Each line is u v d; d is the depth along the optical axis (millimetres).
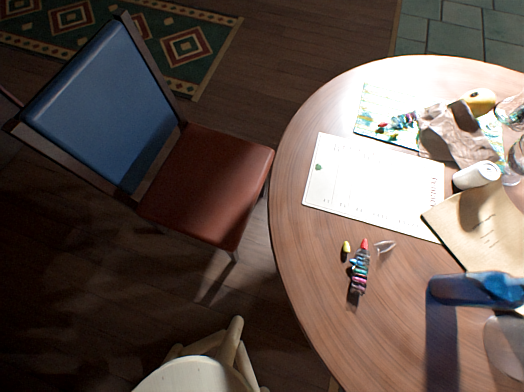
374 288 511
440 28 1991
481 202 575
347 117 688
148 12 2037
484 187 563
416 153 643
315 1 2122
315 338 474
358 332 479
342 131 669
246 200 879
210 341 976
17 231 1304
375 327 482
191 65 1796
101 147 675
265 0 2123
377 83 740
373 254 539
